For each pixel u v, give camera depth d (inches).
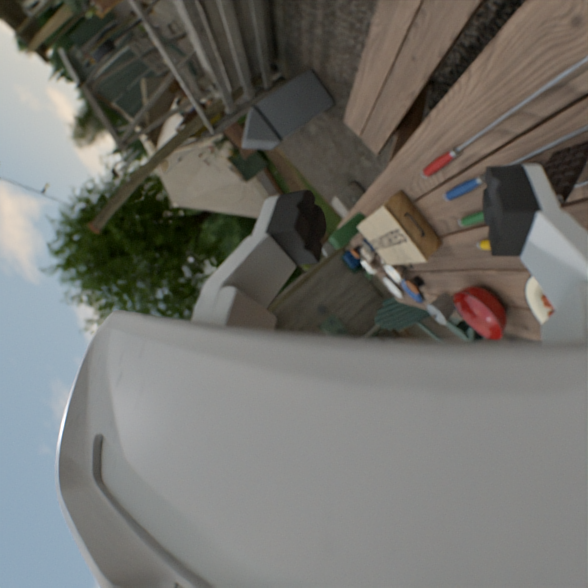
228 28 50.28
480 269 28.72
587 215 10.97
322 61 63.21
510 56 8.76
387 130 42.86
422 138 21.99
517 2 14.05
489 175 1.98
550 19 4.59
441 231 31.27
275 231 2.78
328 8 42.63
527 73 8.68
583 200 10.89
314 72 70.98
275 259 3.05
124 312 3.01
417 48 23.48
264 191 272.87
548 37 5.59
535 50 6.98
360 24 41.46
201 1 39.25
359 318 243.02
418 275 49.03
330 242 52.50
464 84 13.49
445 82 38.93
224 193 290.89
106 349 2.72
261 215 3.03
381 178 34.91
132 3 26.58
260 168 226.61
